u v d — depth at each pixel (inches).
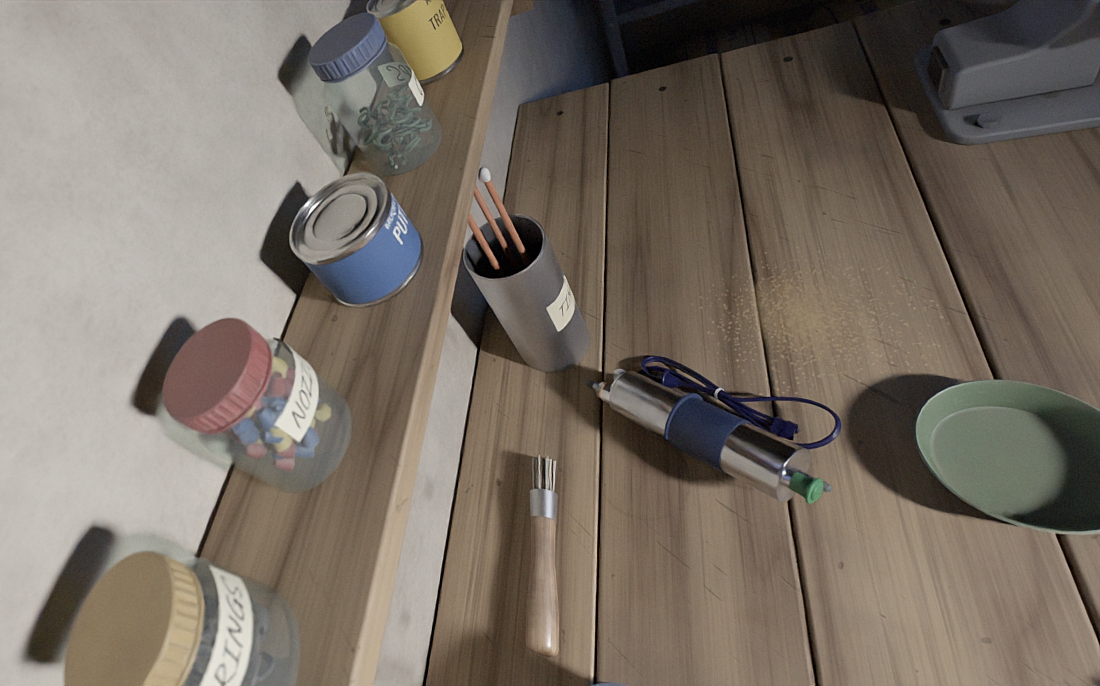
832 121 27.84
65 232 11.87
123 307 12.85
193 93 15.24
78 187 12.21
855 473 19.32
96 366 12.18
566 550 22.30
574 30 64.50
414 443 12.98
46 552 10.94
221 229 15.61
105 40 13.11
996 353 19.37
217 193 15.62
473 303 30.58
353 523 12.12
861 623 17.13
